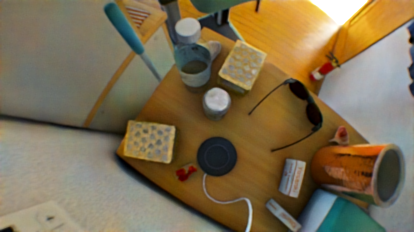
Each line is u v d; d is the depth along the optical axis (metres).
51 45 0.182
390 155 0.209
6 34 0.105
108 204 0.208
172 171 0.376
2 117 0.153
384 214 0.307
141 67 0.473
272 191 0.375
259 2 1.254
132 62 0.419
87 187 0.207
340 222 0.252
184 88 0.398
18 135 0.163
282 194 0.374
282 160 0.384
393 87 0.475
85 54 0.261
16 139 0.154
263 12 1.389
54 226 0.096
